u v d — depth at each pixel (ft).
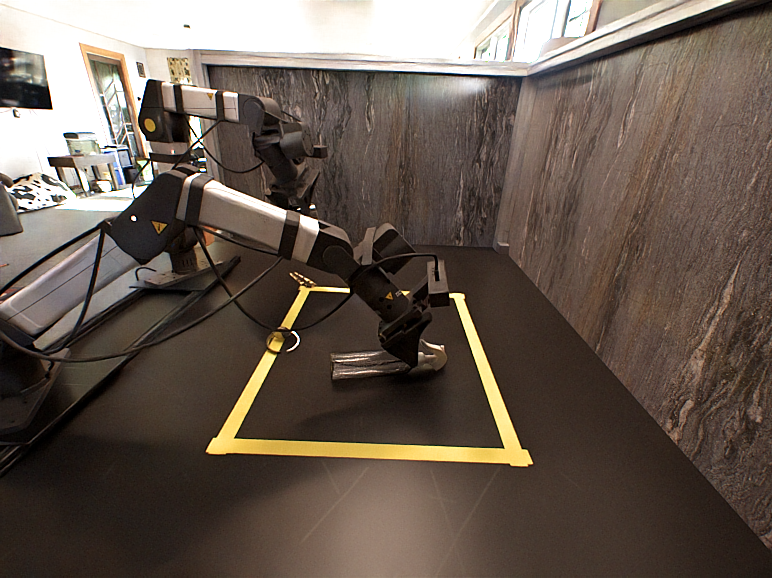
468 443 1.730
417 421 1.847
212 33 18.886
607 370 2.303
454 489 1.508
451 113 3.937
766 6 1.428
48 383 1.835
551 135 3.312
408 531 1.345
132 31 19.162
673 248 1.841
